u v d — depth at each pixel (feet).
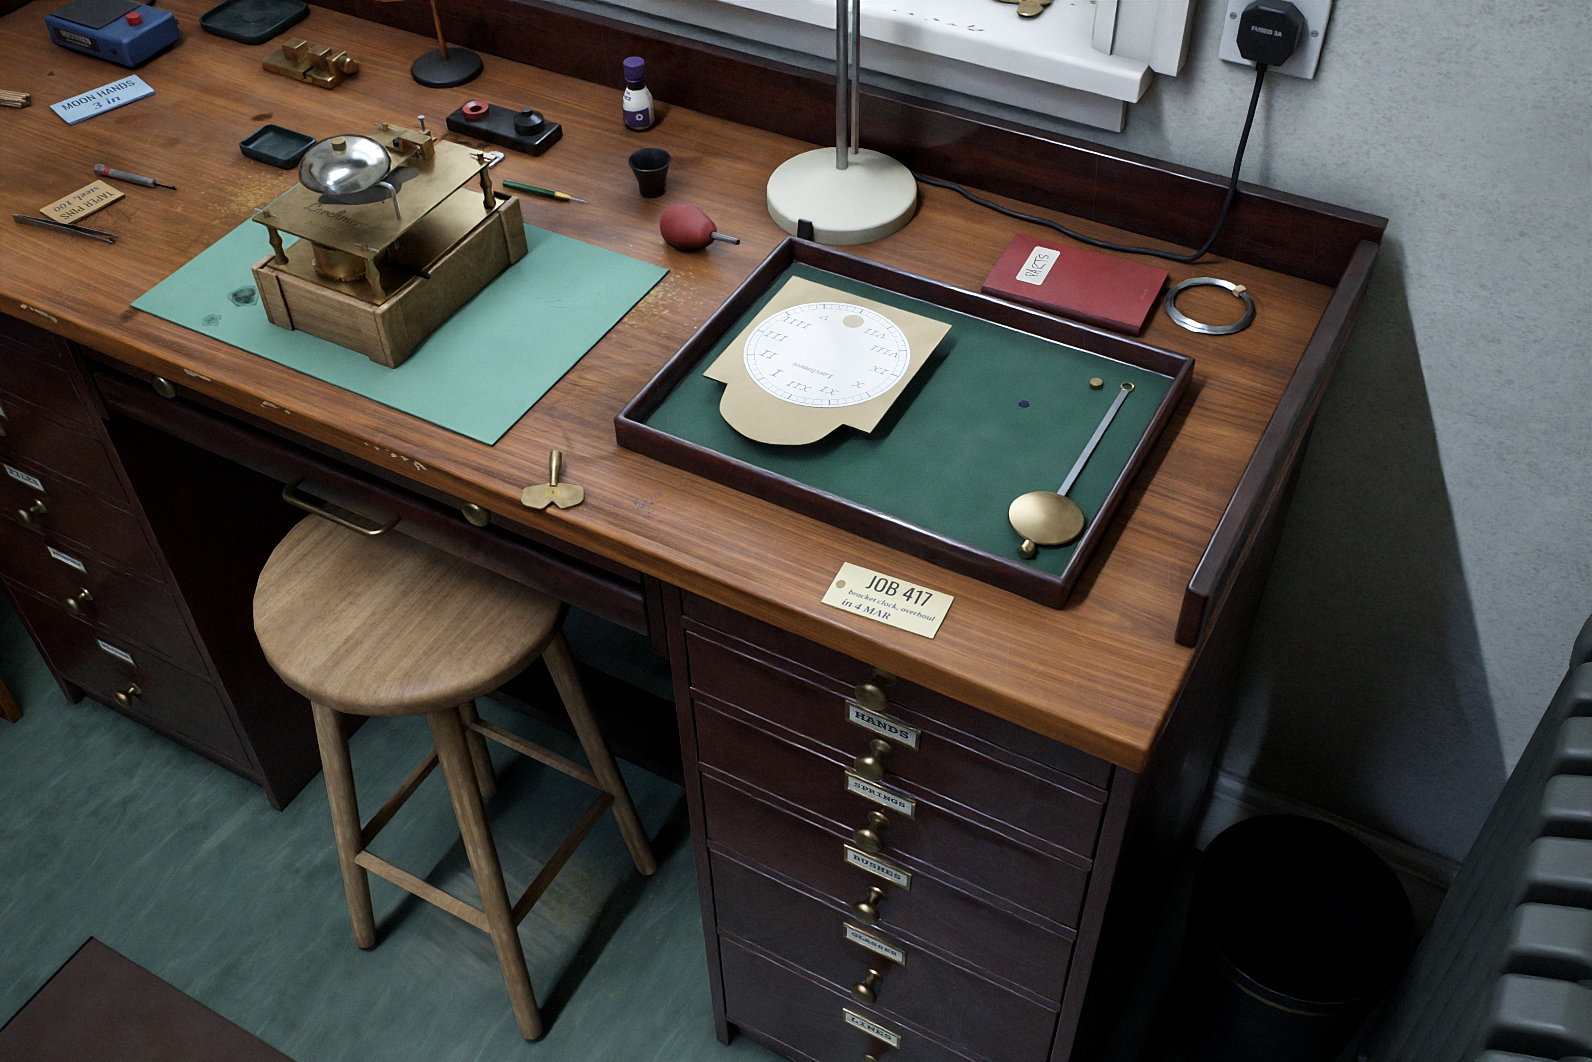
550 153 5.225
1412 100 4.270
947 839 4.391
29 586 6.768
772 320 4.410
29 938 6.634
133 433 5.486
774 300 4.479
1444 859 6.191
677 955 6.525
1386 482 5.148
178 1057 6.217
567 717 6.899
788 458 4.090
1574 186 4.204
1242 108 4.533
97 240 4.903
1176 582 3.781
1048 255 4.692
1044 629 3.680
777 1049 6.171
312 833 6.990
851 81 5.048
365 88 5.557
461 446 4.179
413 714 4.836
